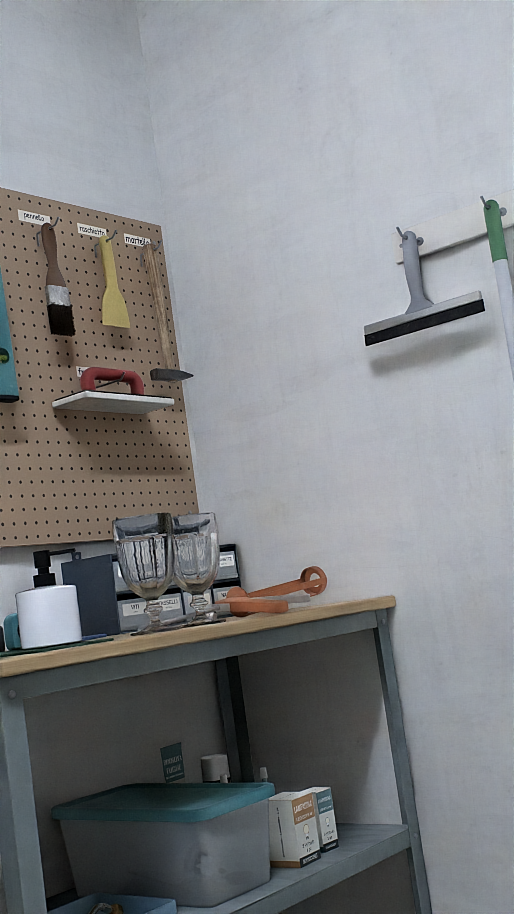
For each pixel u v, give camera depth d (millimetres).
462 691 2029
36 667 1434
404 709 2105
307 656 2248
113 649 1540
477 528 2011
